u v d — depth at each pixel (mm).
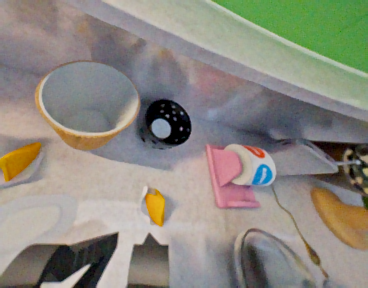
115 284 204
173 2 139
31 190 211
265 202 345
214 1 172
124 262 214
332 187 456
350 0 174
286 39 206
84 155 250
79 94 243
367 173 315
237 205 281
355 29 198
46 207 207
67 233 205
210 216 284
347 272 345
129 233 228
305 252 328
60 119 234
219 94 304
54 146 241
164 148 267
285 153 323
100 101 268
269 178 281
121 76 220
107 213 228
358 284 343
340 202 408
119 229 225
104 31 206
